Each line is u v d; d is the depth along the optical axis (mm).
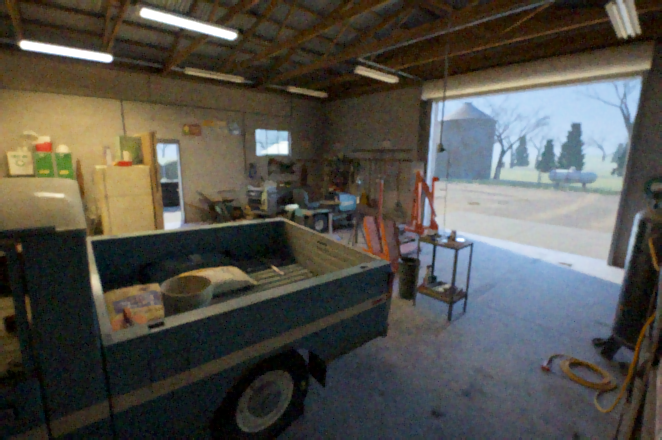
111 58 5139
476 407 2188
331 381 2439
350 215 7731
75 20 5317
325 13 6222
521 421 2065
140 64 6944
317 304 1857
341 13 4294
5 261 1977
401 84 8228
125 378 1206
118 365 1188
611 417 2086
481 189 18456
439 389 2364
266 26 6371
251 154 8949
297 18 6244
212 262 2729
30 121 5761
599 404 2204
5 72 5423
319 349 1927
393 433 1974
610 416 2095
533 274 4782
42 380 1038
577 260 5479
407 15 6175
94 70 6279
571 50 5202
